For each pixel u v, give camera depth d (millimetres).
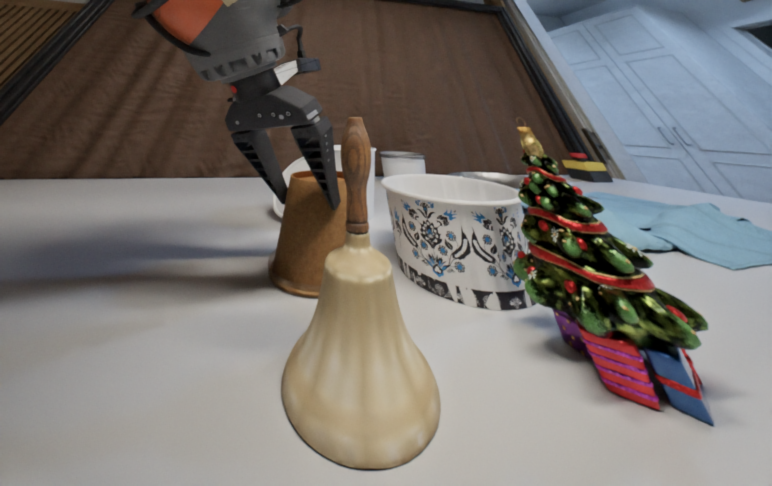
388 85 858
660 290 149
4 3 885
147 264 227
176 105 677
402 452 100
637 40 2035
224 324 163
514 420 114
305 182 247
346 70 860
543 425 112
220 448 101
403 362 123
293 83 779
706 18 2065
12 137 559
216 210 370
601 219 307
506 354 147
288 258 211
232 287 199
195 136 632
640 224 347
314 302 185
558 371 138
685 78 1755
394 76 885
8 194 415
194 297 187
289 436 106
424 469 97
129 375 129
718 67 1739
